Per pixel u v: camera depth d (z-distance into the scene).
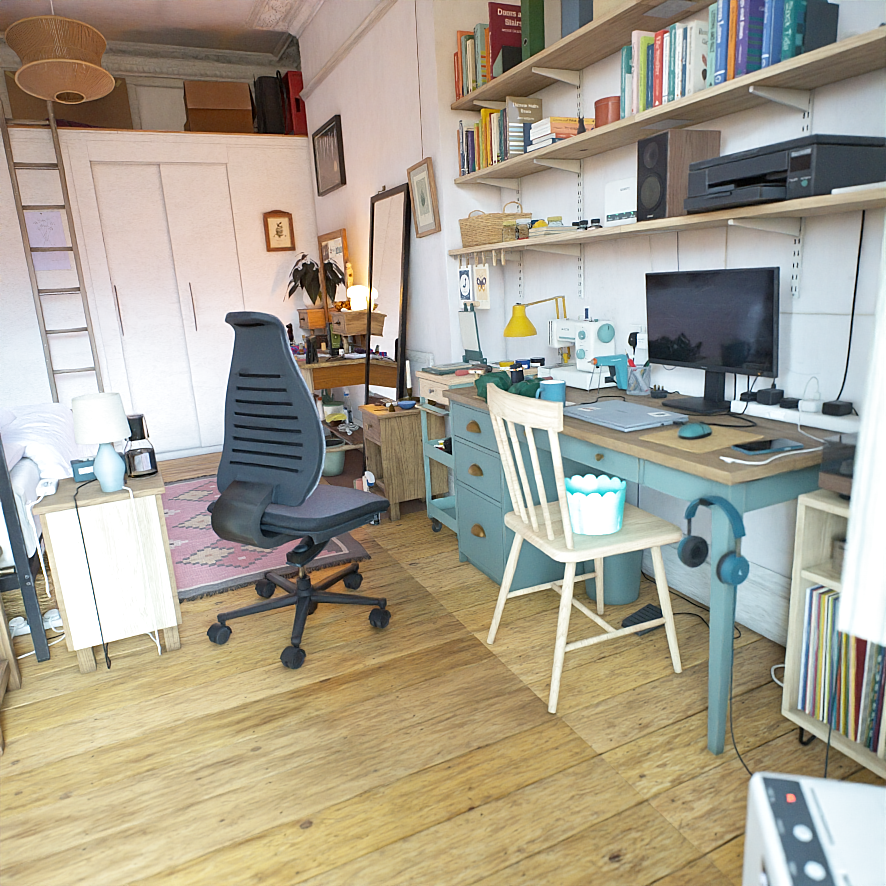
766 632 2.108
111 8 4.341
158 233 4.564
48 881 1.378
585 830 1.425
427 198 3.134
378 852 1.400
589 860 1.352
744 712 1.767
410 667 2.064
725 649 1.544
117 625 2.128
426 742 1.725
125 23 4.591
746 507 1.494
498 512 2.418
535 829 1.435
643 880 1.301
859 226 1.675
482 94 2.756
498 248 2.696
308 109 4.707
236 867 1.385
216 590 2.661
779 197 1.535
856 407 1.755
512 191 3.073
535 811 1.483
